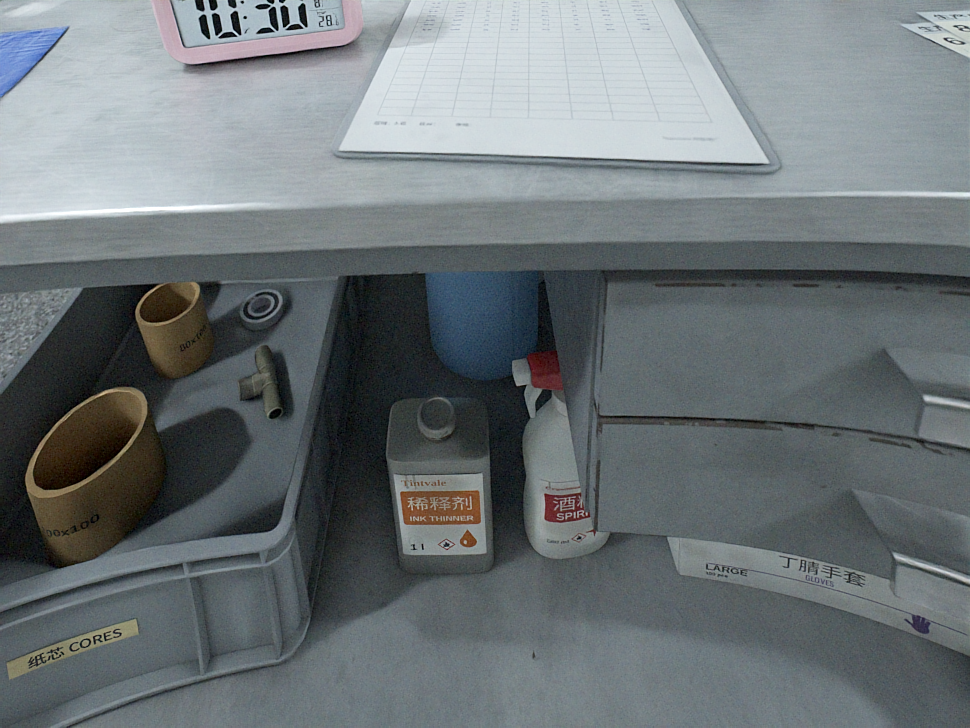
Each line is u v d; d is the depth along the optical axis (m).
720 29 0.447
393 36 0.459
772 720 0.608
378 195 0.298
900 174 0.296
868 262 0.330
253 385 0.820
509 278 0.774
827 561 0.437
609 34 0.439
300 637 0.631
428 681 0.613
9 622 0.579
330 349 0.727
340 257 0.337
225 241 0.305
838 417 0.383
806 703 0.617
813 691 0.622
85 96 0.406
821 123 0.335
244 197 0.302
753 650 0.632
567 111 0.348
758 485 0.414
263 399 0.813
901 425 0.382
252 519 0.710
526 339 0.844
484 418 0.625
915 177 0.294
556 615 0.640
